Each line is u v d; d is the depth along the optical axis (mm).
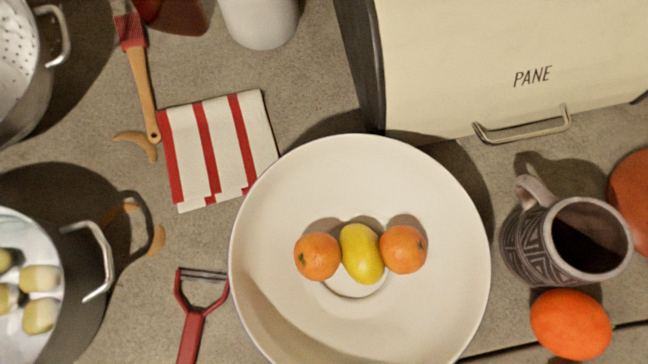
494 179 615
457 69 518
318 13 682
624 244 494
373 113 556
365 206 579
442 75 519
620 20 526
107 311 557
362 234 533
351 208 579
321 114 636
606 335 492
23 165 606
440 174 525
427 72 513
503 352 561
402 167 553
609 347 560
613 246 514
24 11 561
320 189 567
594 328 488
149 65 651
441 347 487
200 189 595
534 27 513
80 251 530
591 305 500
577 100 597
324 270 513
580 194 612
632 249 486
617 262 492
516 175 618
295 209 560
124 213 591
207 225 589
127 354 544
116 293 563
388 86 514
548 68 541
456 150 626
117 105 633
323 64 658
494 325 563
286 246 553
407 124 557
